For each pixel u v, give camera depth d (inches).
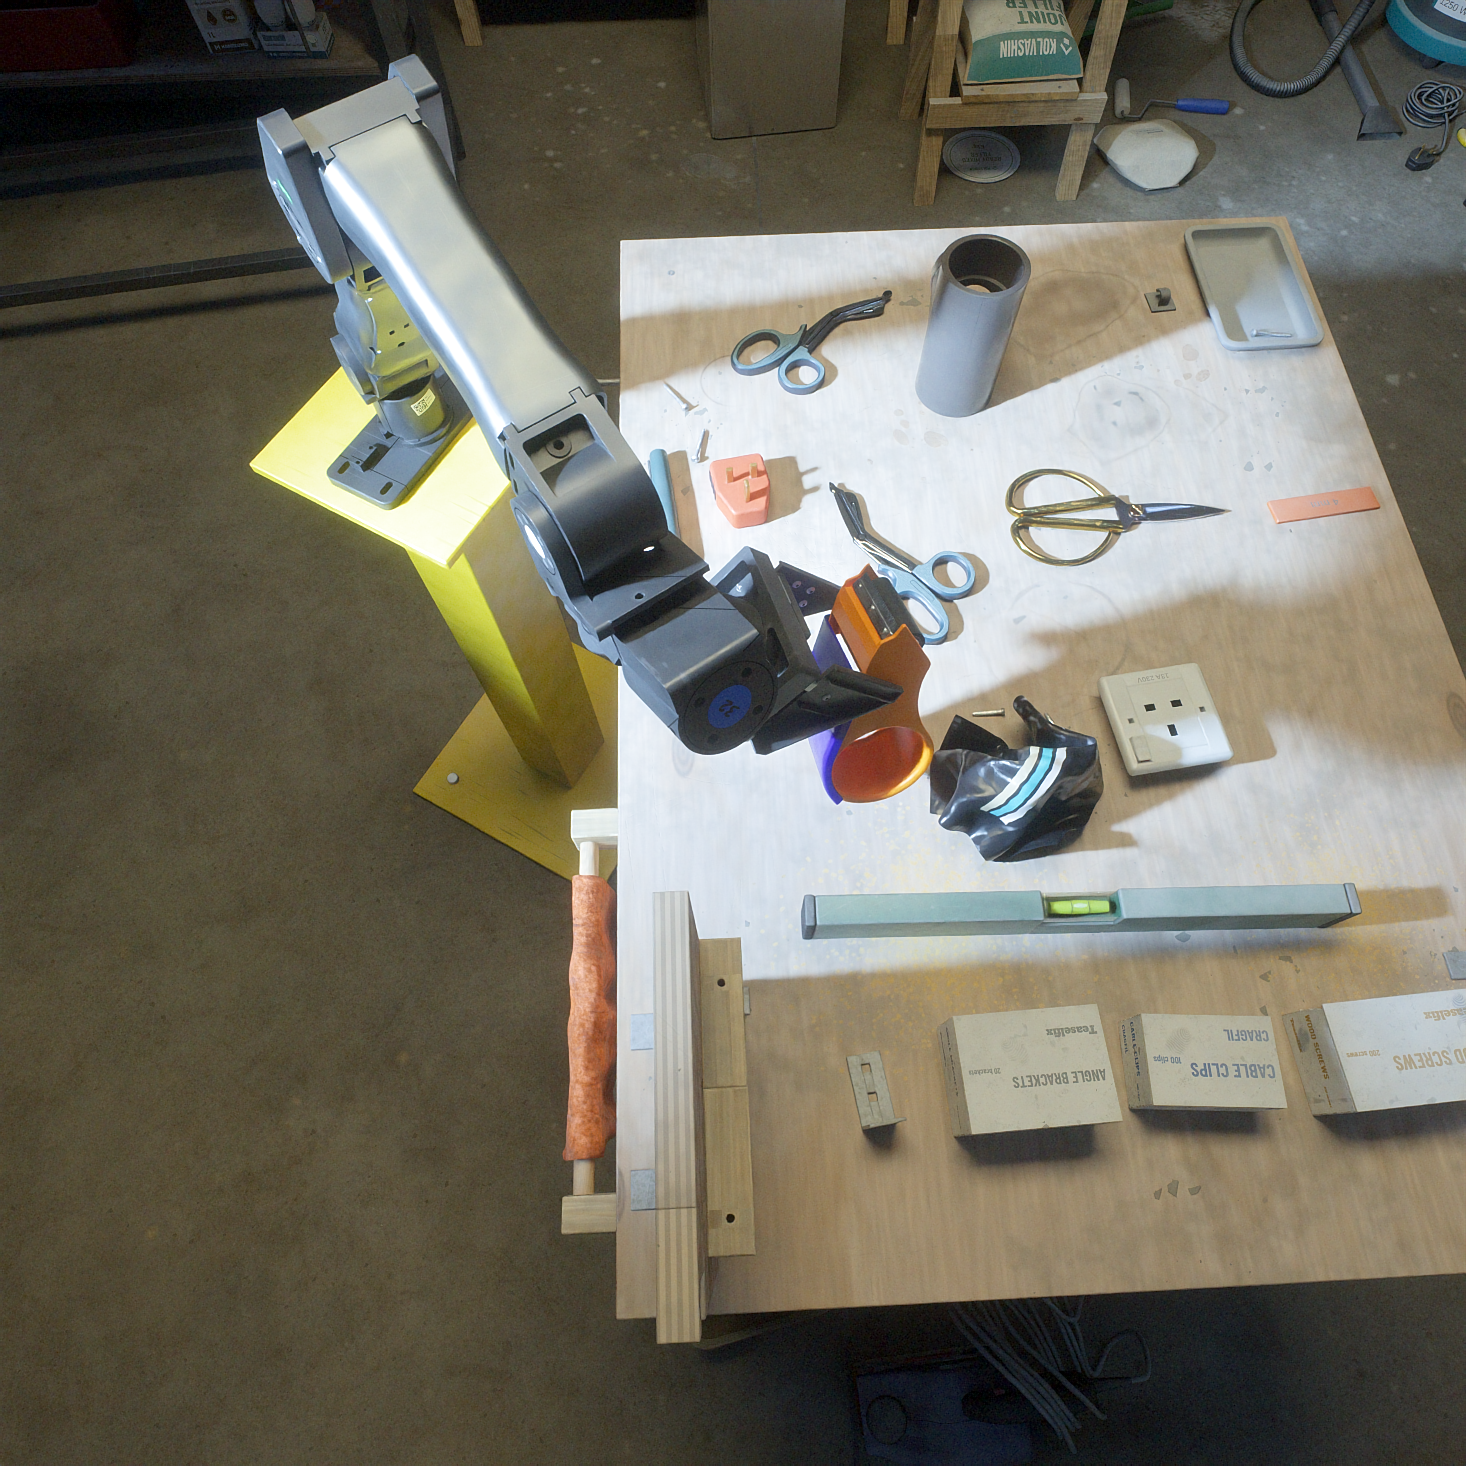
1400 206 86.63
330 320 81.74
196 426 77.26
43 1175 55.46
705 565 19.39
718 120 88.69
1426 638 33.25
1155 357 38.37
